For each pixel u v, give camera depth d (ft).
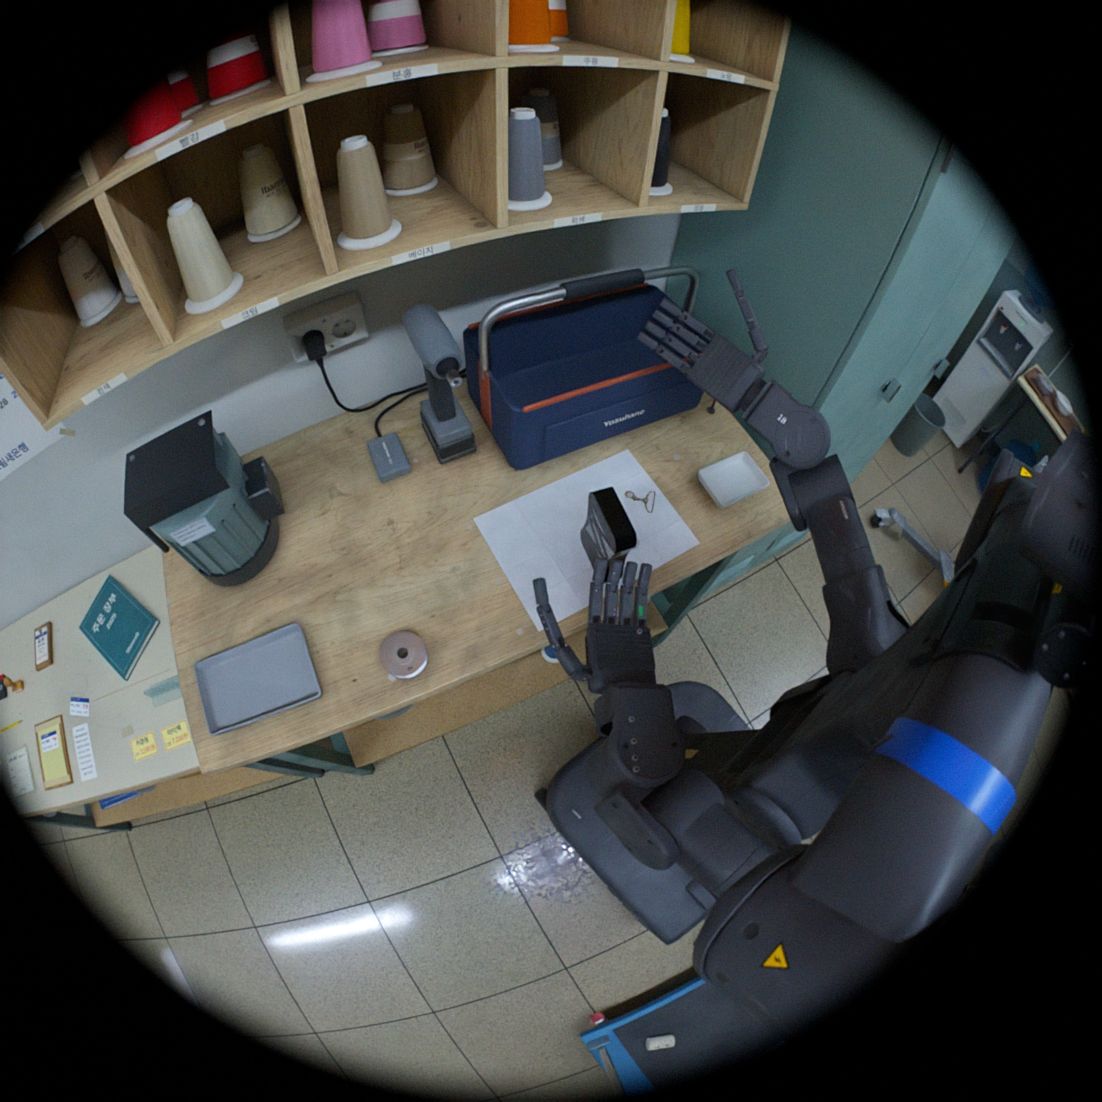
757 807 1.405
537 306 2.804
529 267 2.768
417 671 2.267
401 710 2.601
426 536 2.640
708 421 3.061
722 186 1.836
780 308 2.454
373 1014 3.212
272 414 2.794
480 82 1.117
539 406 2.424
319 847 4.166
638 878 3.123
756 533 2.677
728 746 2.298
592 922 3.874
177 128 0.820
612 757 1.519
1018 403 4.942
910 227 1.435
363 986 3.392
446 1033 3.151
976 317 6.121
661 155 1.598
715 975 0.601
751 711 4.929
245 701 2.168
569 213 1.603
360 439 2.948
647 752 1.531
